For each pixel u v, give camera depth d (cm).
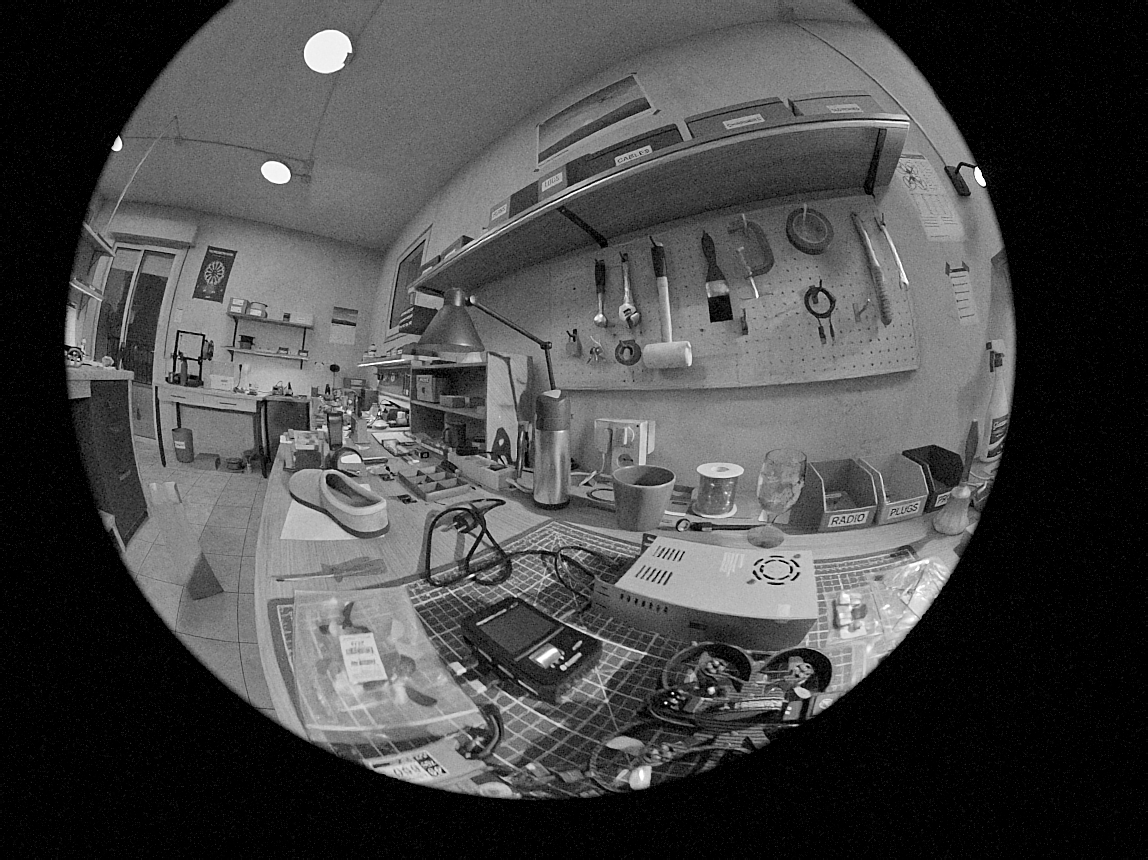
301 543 19.6
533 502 47.9
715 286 49.4
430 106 104.5
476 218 131.3
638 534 33.2
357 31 38.4
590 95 86.8
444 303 48.8
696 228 55.2
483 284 114.6
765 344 43.1
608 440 61.0
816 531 18.3
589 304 75.1
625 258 66.9
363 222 217.3
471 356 87.3
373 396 156.4
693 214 57.2
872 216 22.5
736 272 48.4
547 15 51.2
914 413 15.5
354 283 257.3
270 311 182.1
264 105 52.1
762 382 42.7
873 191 21.3
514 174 114.5
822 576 9.7
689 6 30.8
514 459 76.9
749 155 32.9
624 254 68.2
